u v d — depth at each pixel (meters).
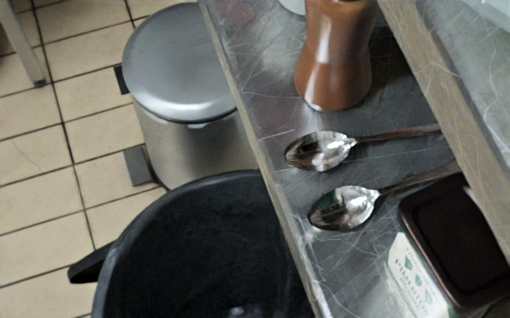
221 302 1.765
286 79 0.568
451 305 0.405
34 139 2.029
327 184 0.530
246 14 0.594
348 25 0.468
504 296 0.405
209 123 1.591
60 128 2.043
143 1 2.225
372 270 0.503
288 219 0.521
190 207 1.339
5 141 2.027
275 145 0.544
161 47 1.604
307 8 0.477
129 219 1.928
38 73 2.039
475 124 0.260
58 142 2.025
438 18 0.272
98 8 2.215
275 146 0.543
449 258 0.413
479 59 0.264
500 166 0.251
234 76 0.571
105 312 1.219
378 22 0.590
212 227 1.433
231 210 1.384
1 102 2.079
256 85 0.565
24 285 1.854
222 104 1.566
